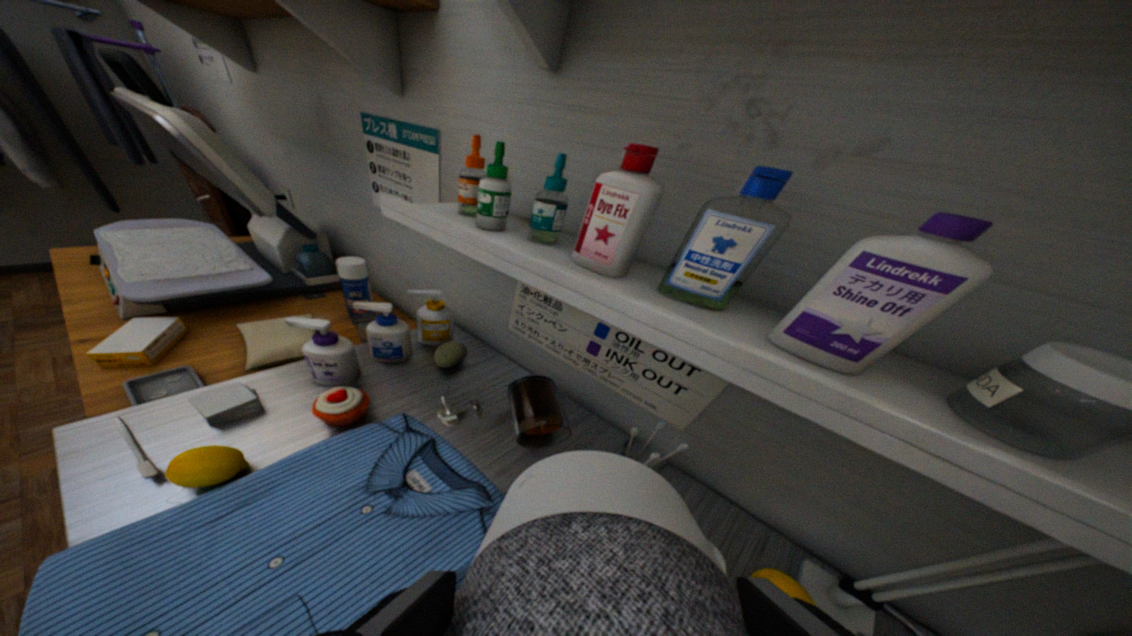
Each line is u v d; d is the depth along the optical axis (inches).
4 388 51.82
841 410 8.88
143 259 33.32
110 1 63.93
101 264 36.58
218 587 13.29
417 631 3.00
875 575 17.33
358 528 15.73
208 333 31.74
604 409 25.22
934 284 8.45
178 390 25.56
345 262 32.49
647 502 5.33
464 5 18.12
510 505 5.89
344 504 16.51
